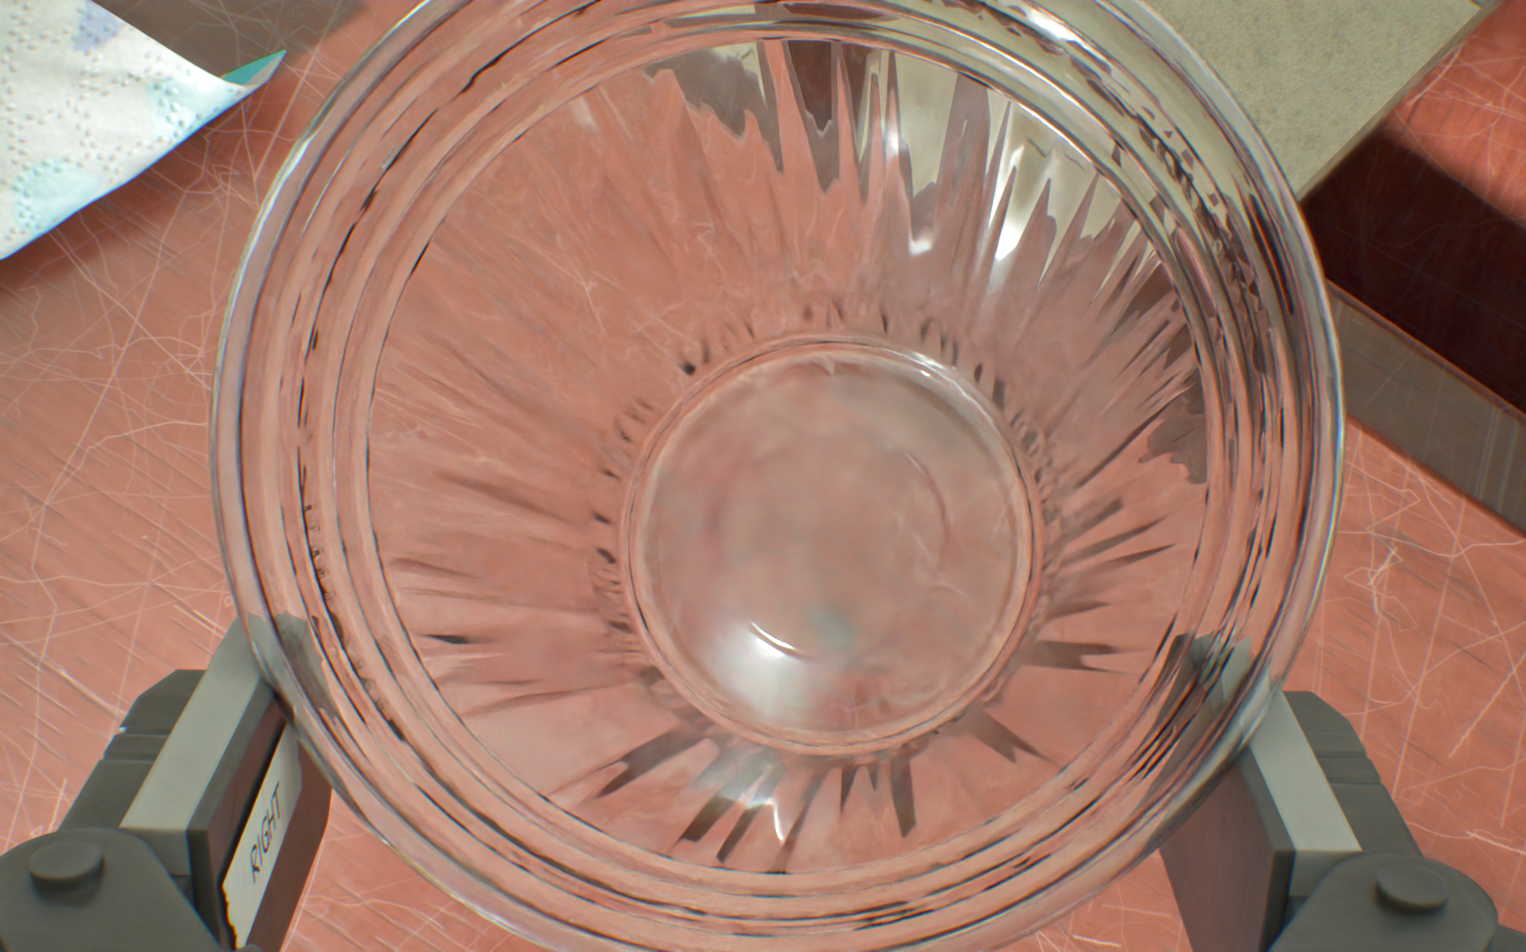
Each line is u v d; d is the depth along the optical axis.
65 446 0.310
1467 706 0.328
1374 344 0.370
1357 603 0.328
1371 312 0.371
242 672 0.156
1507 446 0.370
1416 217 0.425
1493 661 0.329
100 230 0.316
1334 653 0.327
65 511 0.309
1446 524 0.332
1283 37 1.161
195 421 0.313
